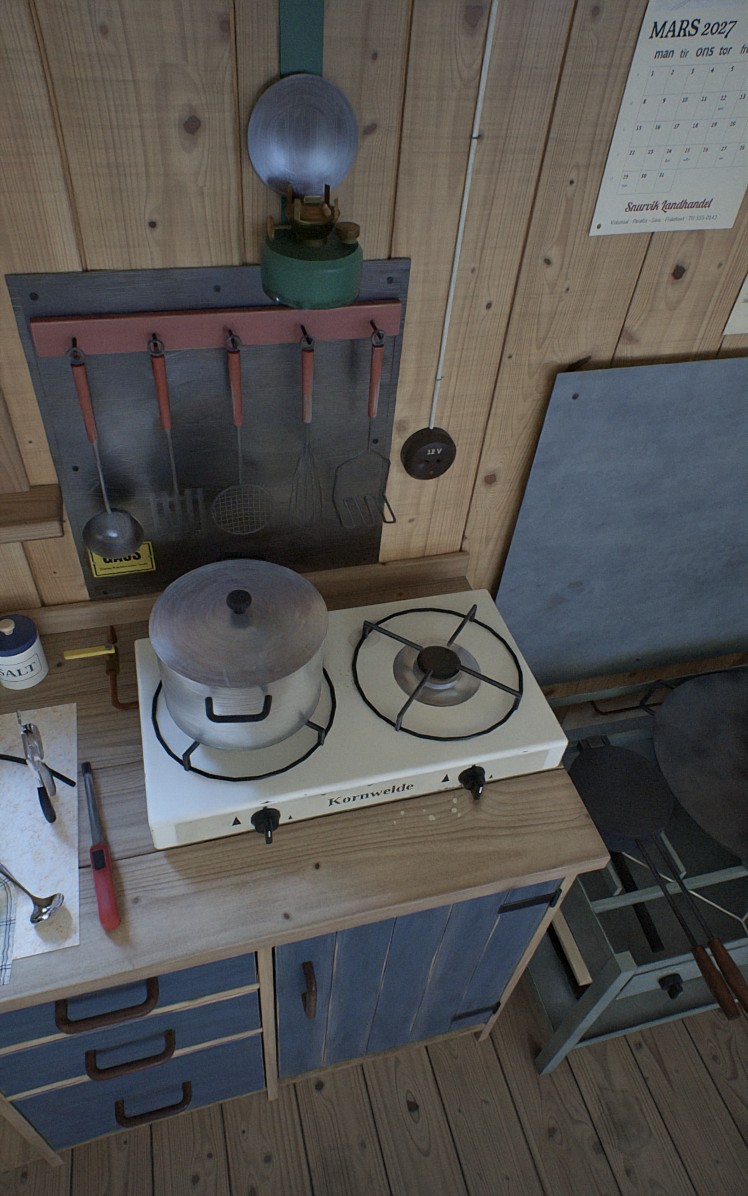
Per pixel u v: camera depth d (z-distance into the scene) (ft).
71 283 2.934
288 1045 4.450
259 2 2.515
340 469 3.861
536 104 2.934
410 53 2.729
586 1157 5.096
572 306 3.577
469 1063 5.422
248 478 3.757
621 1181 5.029
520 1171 5.020
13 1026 3.290
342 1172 4.953
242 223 2.992
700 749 4.943
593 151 3.110
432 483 4.103
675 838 5.071
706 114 3.121
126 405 3.336
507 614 4.895
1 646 3.642
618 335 3.758
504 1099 5.285
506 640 3.917
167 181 2.795
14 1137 4.715
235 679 2.911
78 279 2.931
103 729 3.701
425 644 3.851
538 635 5.138
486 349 3.618
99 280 2.952
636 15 2.822
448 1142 5.097
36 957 2.975
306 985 3.589
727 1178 5.097
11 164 2.642
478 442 3.990
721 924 4.694
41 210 2.758
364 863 3.315
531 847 3.418
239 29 2.559
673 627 5.476
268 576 3.289
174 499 3.572
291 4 2.517
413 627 3.938
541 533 4.446
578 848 3.430
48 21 2.432
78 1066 3.817
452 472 4.085
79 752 3.606
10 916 3.065
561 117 3.001
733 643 5.831
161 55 2.540
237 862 3.283
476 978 4.482
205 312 3.107
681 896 4.800
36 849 3.266
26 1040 3.429
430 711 3.574
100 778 3.519
